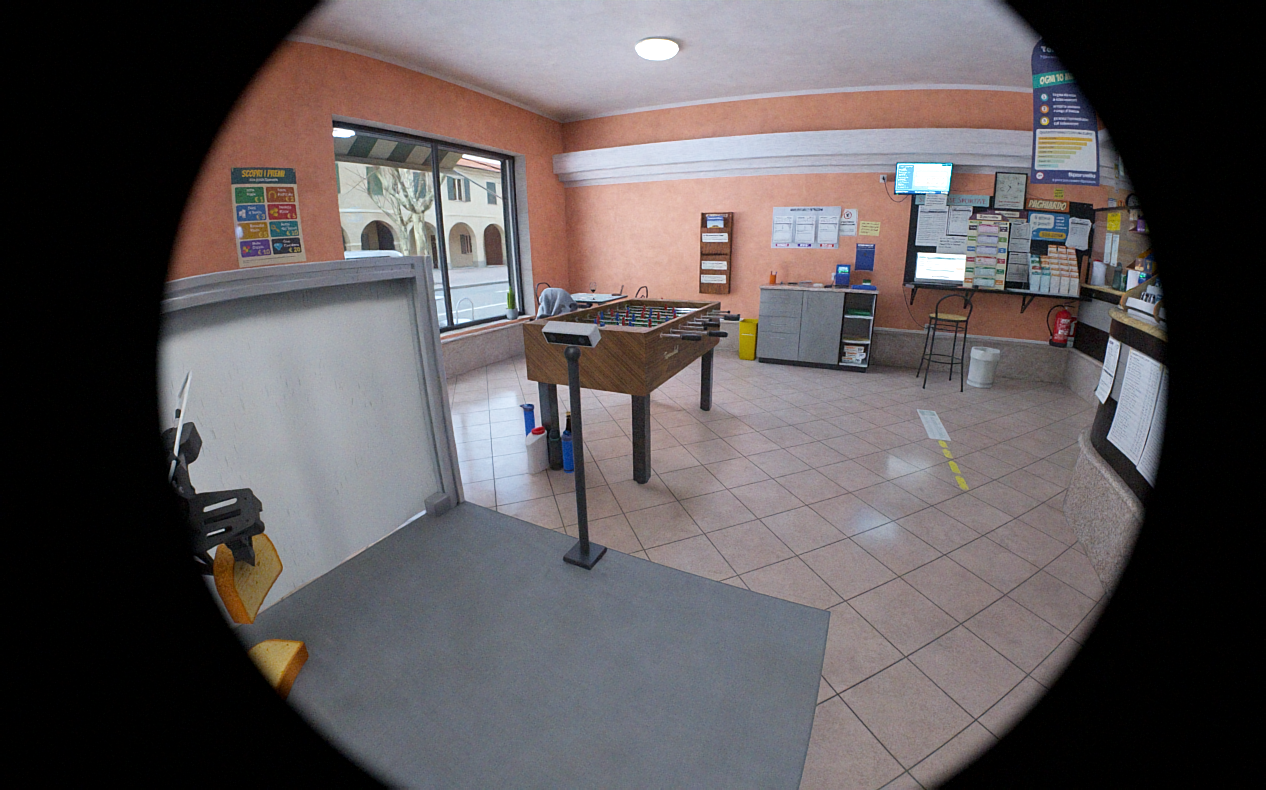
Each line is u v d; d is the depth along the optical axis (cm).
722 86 447.3
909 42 315.3
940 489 236.2
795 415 348.0
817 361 475.1
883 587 166.6
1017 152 370.9
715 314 308.5
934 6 252.6
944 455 276.1
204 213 230.5
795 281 509.1
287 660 50.0
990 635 137.9
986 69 342.6
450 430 92.5
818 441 301.0
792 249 501.3
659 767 44.3
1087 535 173.3
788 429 321.2
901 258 459.1
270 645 51.5
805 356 478.8
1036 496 222.4
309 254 306.7
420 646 59.2
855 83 419.3
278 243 283.7
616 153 528.6
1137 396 151.0
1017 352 433.1
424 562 77.3
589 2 276.1
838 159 447.7
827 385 423.4
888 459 273.4
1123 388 163.6
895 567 177.5
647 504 227.7
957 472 253.7
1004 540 188.8
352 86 312.5
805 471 260.6
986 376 407.6
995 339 439.5
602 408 363.8
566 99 485.4
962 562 177.1
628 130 539.3
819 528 206.5
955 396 388.8
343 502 76.1
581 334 66.2
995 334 439.7
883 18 281.9
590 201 584.7
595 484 247.0
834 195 469.2
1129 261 365.3
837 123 448.5
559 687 54.3
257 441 61.4
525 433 315.0
